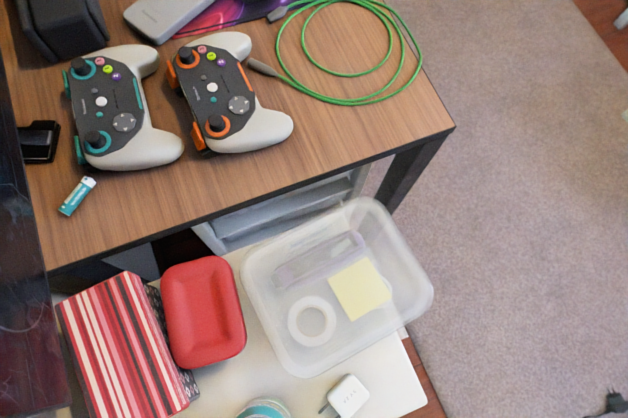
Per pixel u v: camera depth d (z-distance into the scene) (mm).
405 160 628
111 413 401
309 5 586
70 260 458
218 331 463
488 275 1187
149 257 1056
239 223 746
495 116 1365
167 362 425
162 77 542
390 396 508
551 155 1325
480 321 1143
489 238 1224
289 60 559
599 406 1083
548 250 1219
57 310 430
